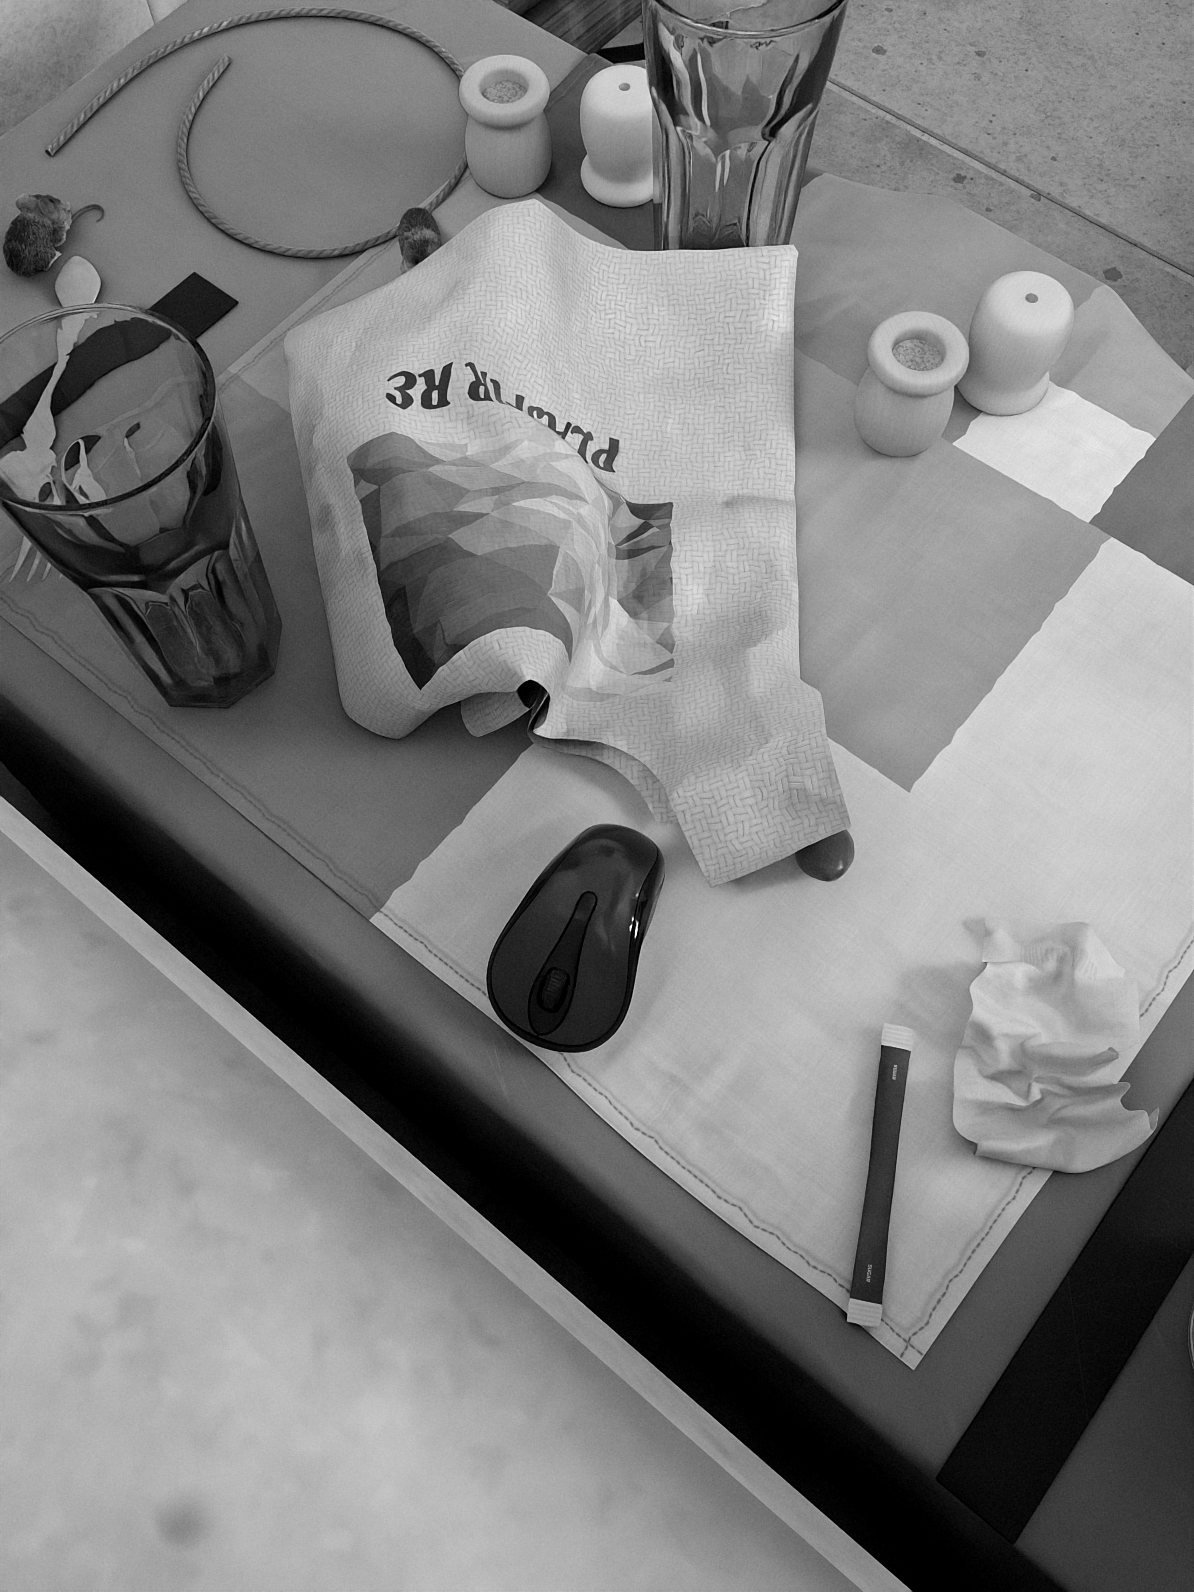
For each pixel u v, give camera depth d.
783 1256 0.510
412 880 0.571
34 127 0.752
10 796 1.160
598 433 0.648
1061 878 0.570
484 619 0.522
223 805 0.586
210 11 0.789
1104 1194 0.519
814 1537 0.103
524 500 0.560
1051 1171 0.522
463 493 0.556
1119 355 0.682
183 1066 0.112
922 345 0.623
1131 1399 0.490
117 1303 0.100
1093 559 0.634
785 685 0.565
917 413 0.624
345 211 0.725
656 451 0.656
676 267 0.659
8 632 0.622
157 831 0.647
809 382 0.676
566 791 0.587
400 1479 0.095
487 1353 0.102
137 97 0.761
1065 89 1.497
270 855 0.577
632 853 0.541
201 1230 0.103
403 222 0.694
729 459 0.654
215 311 0.695
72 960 0.116
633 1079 0.537
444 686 0.533
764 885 0.569
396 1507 0.094
